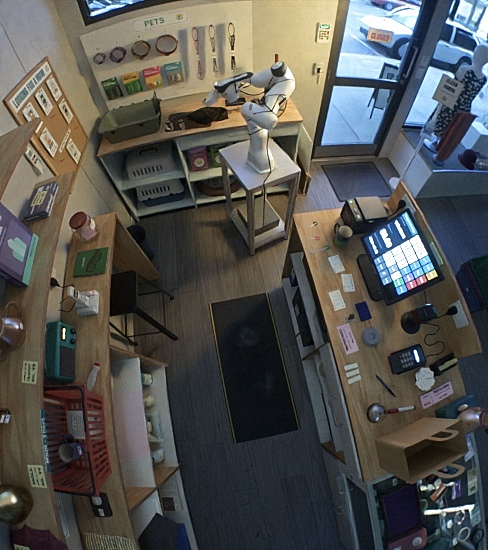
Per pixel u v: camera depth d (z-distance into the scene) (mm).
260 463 1566
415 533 638
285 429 1667
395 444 713
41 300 732
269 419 1702
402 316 1084
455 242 2347
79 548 595
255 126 1397
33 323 696
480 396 1665
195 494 1455
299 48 1609
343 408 965
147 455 1121
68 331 983
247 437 1646
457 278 2008
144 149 2055
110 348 1079
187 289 2146
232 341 1954
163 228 2417
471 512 647
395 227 1017
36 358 646
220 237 2363
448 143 1983
